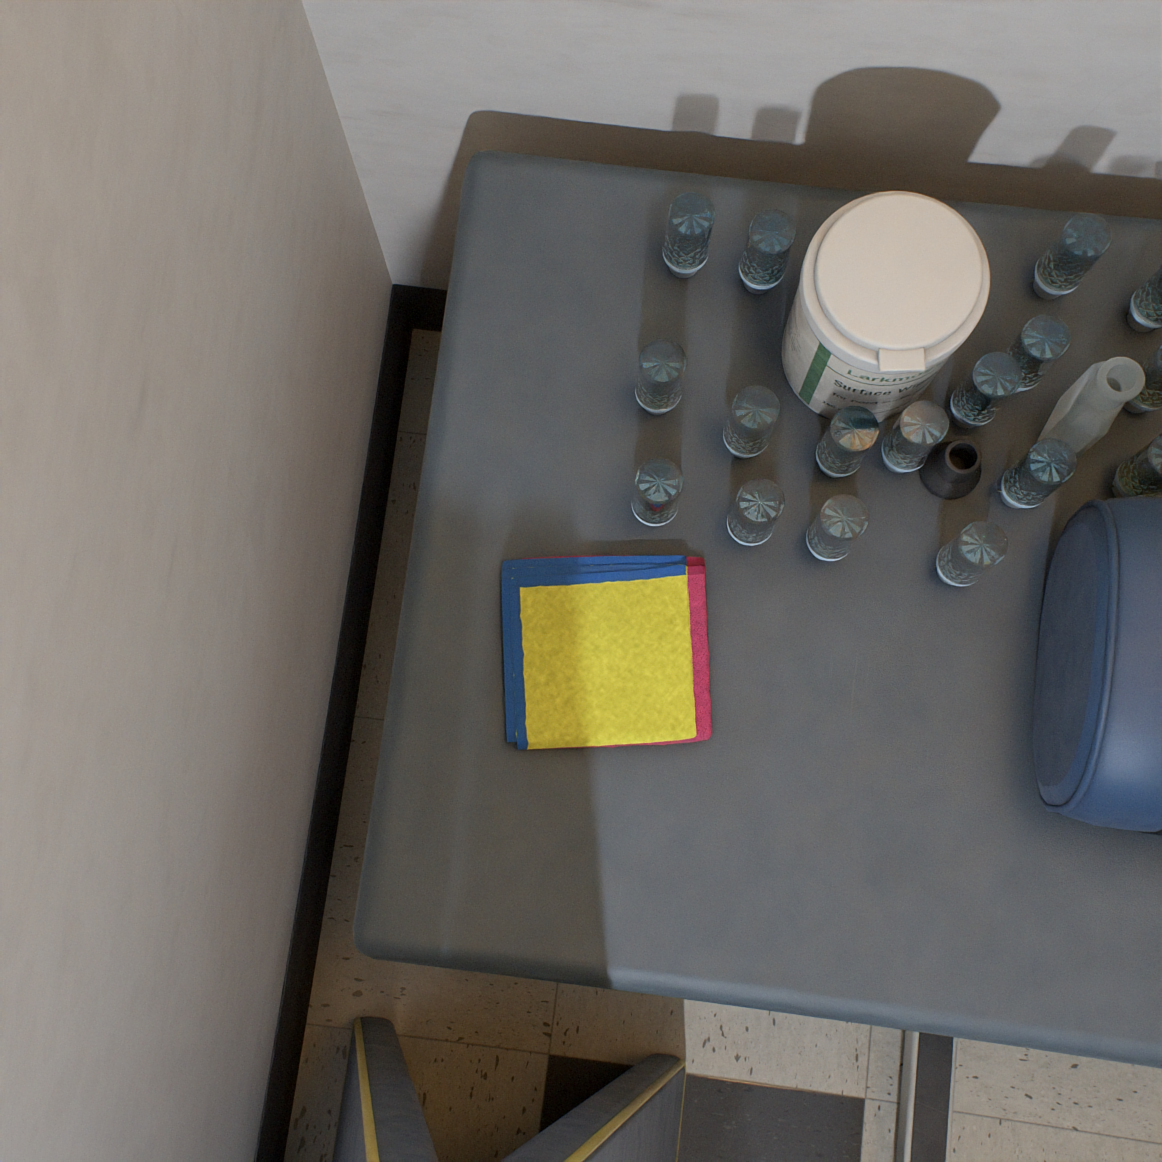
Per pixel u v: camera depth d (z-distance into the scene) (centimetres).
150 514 97.1
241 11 104.4
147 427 94.5
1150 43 112.4
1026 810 119.3
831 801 119.4
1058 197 135.7
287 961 161.9
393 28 121.9
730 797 119.5
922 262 108.5
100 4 80.1
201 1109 132.6
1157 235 126.5
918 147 129.9
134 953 106.4
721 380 124.9
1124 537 107.4
